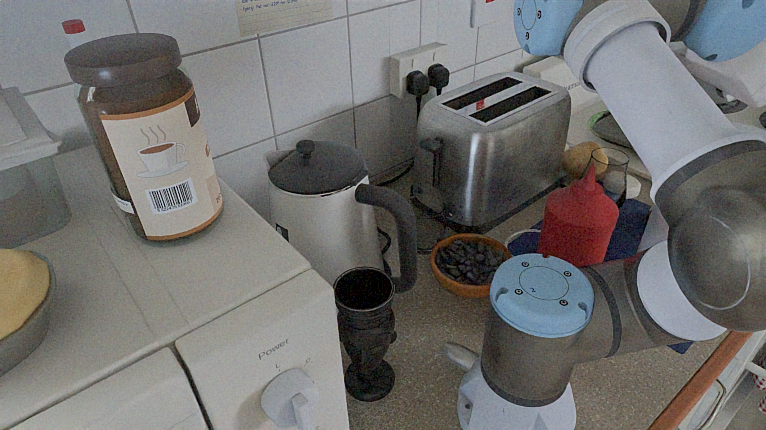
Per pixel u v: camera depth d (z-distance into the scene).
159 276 0.381
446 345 0.593
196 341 0.332
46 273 0.332
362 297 0.561
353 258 0.627
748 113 1.159
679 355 0.635
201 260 0.394
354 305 0.567
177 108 0.352
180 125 0.359
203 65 0.663
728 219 0.242
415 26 0.866
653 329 0.446
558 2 0.341
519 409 0.497
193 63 0.654
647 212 0.874
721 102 1.168
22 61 0.538
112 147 0.348
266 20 0.688
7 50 0.526
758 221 0.231
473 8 0.929
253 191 0.806
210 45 0.657
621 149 1.041
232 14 0.657
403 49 0.872
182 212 0.389
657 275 0.433
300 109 0.792
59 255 0.403
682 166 0.273
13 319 0.298
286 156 0.657
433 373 0.623
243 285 0.371
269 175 0.593
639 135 0.306
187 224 0.396
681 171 0.273
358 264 0.637
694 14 0.366
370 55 0.832
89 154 0.535
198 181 0.388
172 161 0.365
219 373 0.334
